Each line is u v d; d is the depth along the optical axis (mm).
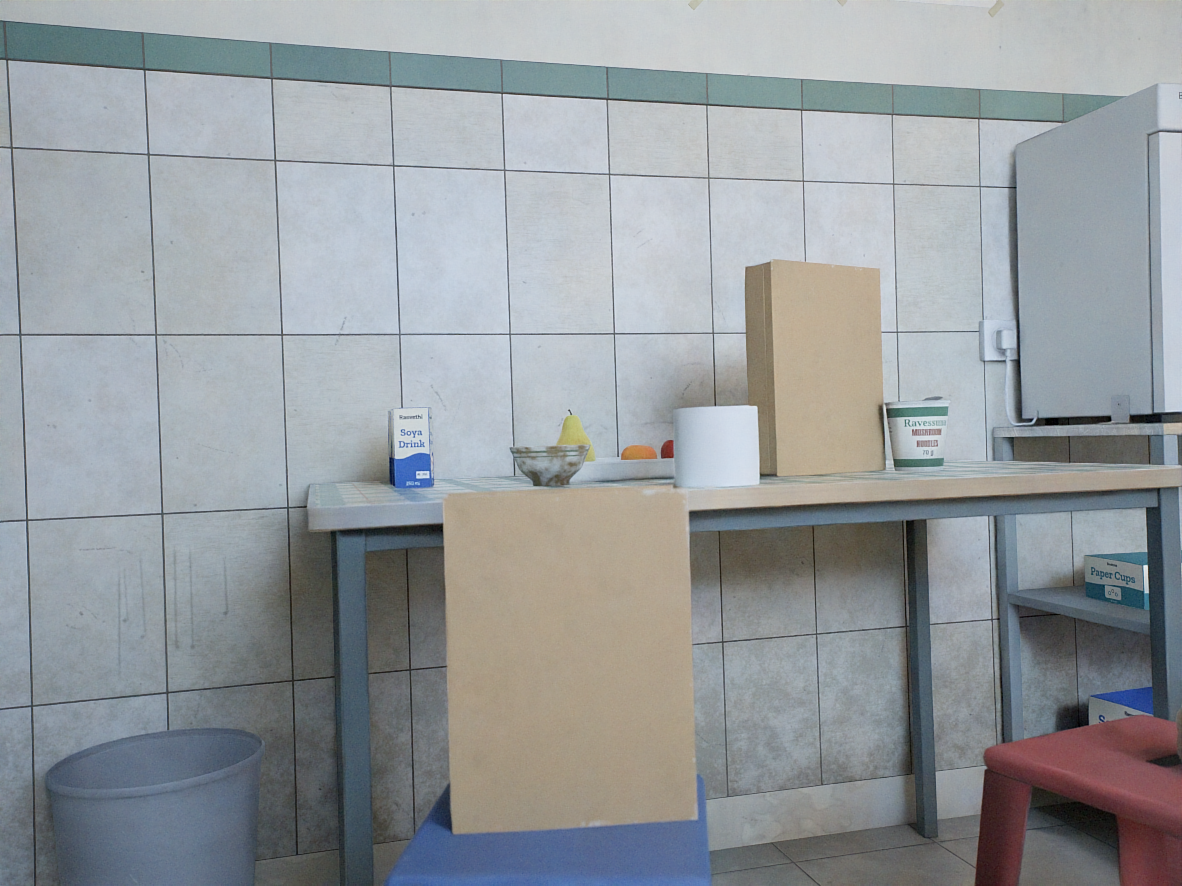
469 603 967
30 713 1691
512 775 970
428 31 1868
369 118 1832
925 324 2123
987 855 1183
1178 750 1098
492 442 1888
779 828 2044
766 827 2036
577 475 1535
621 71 1951
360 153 1828
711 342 2001
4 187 1684
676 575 984
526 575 971
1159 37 2281
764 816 2035
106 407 1720
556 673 973
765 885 1849
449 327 1868
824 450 1540
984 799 1189
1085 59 2232
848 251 2078
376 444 1834
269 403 1787
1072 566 2215
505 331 1895
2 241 1682
